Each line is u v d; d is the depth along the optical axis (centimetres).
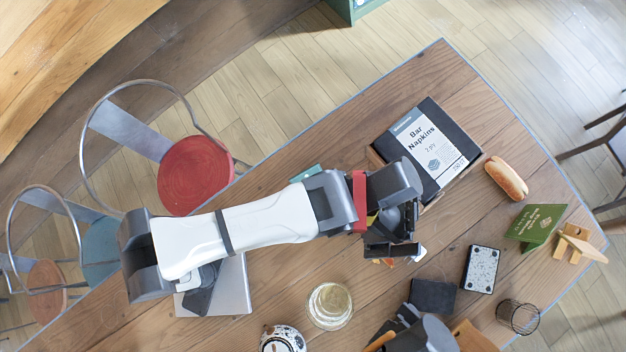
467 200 67.0
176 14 158.3
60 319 80.5
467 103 72.0
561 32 173.6
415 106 66.8
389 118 75.0
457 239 65.6
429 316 29.6
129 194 207.5
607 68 160.9
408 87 75.9
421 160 61.5
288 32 212.4
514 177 62.2
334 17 208.3
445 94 73.6
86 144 192.6
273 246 73.3
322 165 75.5
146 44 162.4
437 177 60.1
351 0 178.9
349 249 69.8
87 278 114.2
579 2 175.2
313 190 37.9
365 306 66.2
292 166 76.9
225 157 113.5
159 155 117.9
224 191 78.9
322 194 37.5
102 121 90.8
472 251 61.7
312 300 58.1
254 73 209.4
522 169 65.8
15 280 215.8
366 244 51.4
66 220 215.5
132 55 162.3
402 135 63.5
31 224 212.5
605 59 162.4
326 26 207.7
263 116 200.1
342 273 68.9
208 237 32.2
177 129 211.3
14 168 162.2
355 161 74.2
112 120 93.7
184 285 54.4
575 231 56.5
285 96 200.4
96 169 218.4
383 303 65.6
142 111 203.4
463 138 60.9
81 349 76.7
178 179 115.8
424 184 60.4
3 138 141.0
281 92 201.7
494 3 188.2
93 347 76.1
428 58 76.7
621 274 132.8
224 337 70.3
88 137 189.1
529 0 183.6
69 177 204.9
